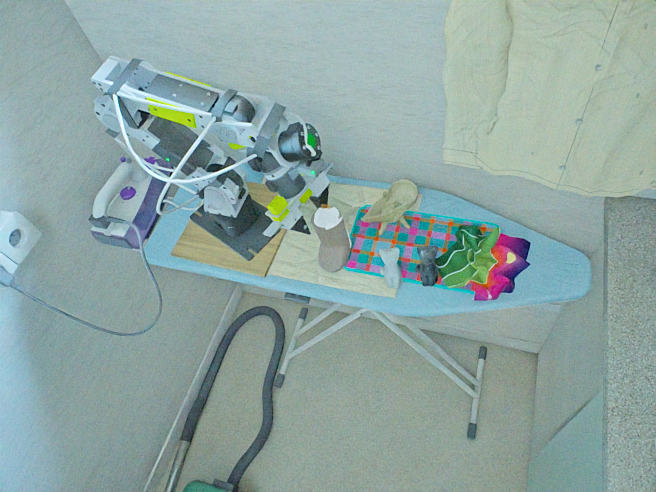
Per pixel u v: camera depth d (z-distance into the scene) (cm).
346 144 114.7
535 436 154.9
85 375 127.1
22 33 95.3
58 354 117.2
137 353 146.4
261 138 79.8
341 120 108.7
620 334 86.1
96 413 133.5
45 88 102.1
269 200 116.4
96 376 131.1
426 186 118.9
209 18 96.0
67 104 108.0
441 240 104.2
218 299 189.1
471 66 73.2
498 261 99.2
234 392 183.2
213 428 176.7
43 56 100.4
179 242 112.9
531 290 95.3
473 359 177.8
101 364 132.1
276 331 191.4
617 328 86.8
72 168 112.1
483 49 70.5
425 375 177.0
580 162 83.5
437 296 97.4
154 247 114.5
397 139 108.6
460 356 179.1
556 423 129.4
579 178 86.3
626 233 97.2
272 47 97.4
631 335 85.8
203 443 174.2
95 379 130.9
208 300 181.8
